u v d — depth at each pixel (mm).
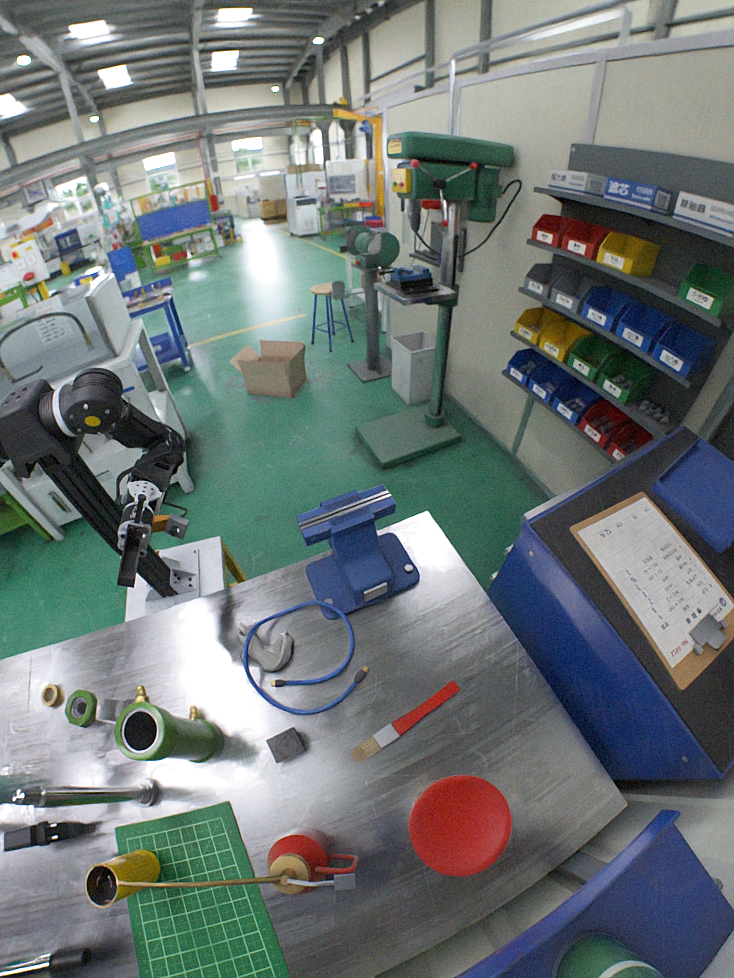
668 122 578
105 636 581
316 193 8003
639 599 434
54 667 521
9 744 398
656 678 351
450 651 565
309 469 2048
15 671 501
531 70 825
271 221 11788
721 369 779
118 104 10373
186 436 2291
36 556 1635
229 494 1938
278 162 16004
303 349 2516
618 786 459
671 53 461
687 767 290
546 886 304
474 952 238
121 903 263
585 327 1237
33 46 4305
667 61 481
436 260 1809
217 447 2229
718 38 361
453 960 237
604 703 448
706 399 862
